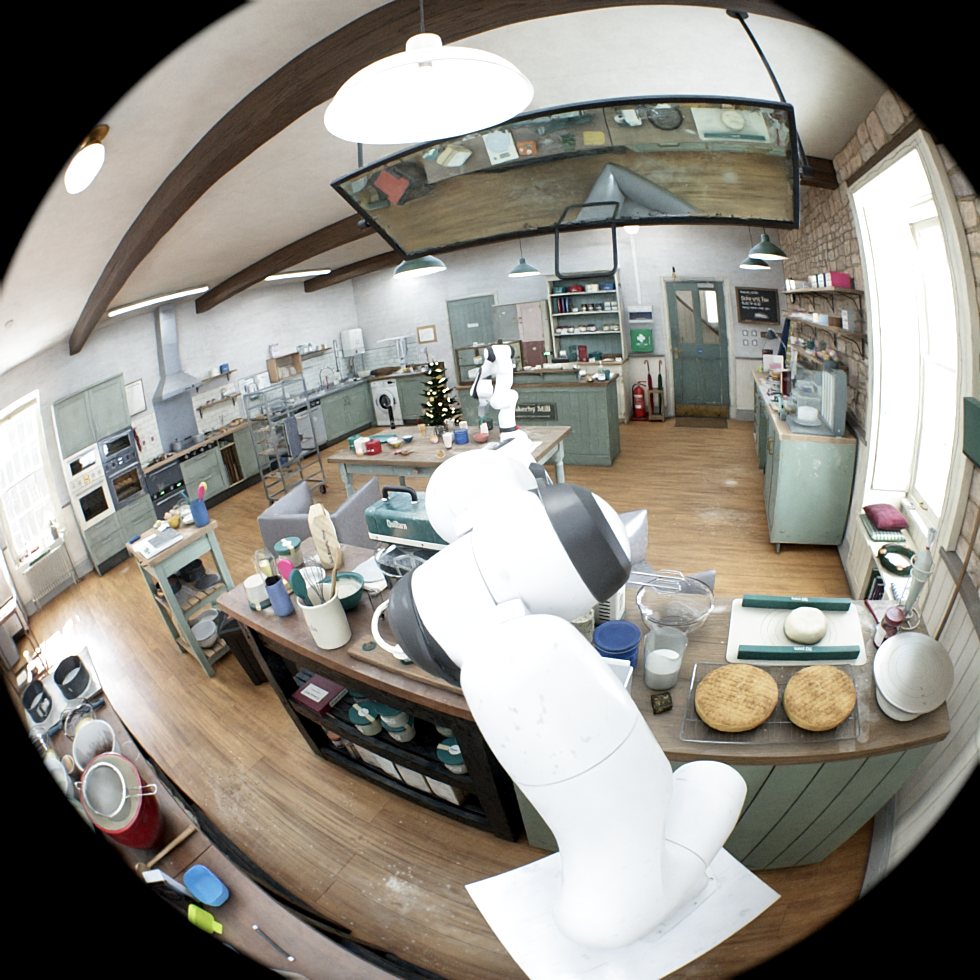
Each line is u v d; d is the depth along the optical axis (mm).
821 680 753
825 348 3424
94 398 3379
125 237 1642
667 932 345
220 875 415
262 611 1388
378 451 3607
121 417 3818
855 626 929
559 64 1277
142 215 1488
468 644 332
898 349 1837
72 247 1217
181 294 4035
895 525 1931
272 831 1270
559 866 536
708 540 3312
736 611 1141
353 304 8270
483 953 785
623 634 1021
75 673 866
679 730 814
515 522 367
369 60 835
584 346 6394
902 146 708
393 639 1236
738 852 847
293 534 2816
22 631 2022
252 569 3639
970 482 922
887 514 1985
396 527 1158
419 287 7615
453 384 8069
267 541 2885
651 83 1407
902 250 1552
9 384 2159
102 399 3501
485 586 346
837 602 1007
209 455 5202
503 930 405
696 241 5515
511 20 712
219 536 4392
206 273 3840
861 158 1306
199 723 1852
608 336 6565
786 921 572
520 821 1359
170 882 276
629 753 267
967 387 859
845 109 991
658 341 6361
